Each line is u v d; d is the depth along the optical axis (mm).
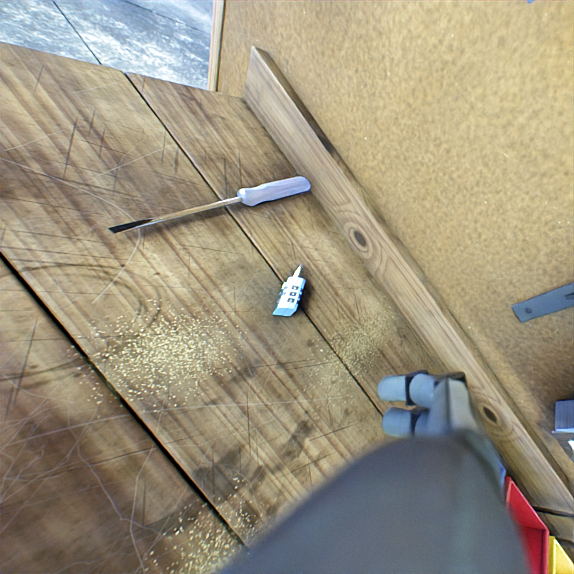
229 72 363
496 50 197
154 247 203
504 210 246
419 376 108
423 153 264
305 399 231
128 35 1033
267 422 204
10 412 131
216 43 346
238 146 304
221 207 256
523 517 308
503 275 276
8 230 157
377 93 262
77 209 182
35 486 127
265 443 197
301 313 265
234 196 271
